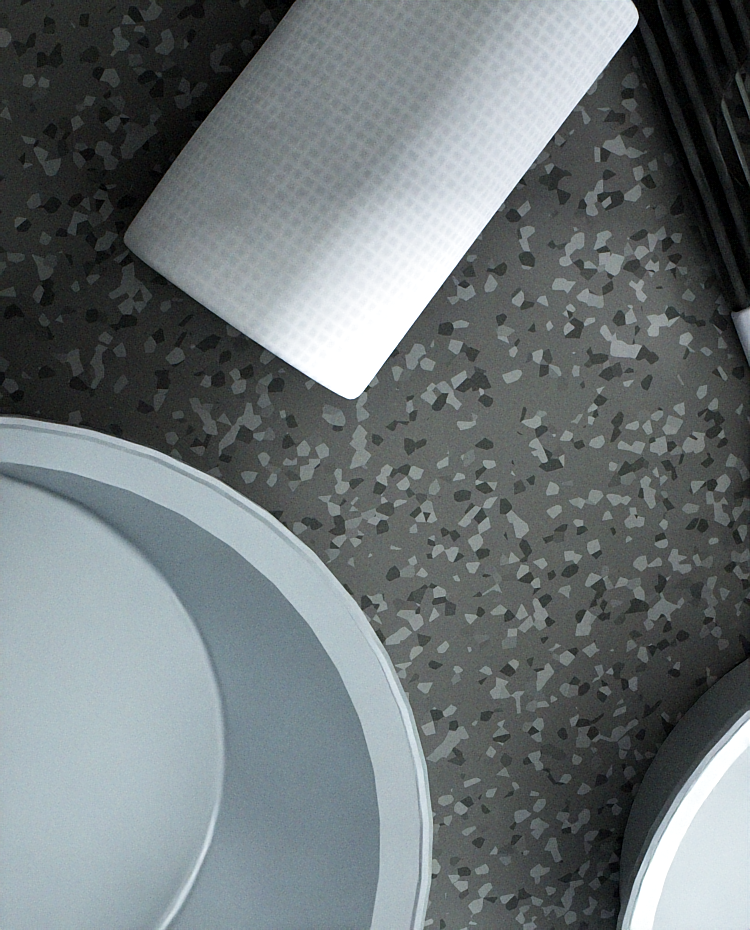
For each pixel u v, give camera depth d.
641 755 0.450
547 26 0.337
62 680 0.404
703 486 0.429
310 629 0.365
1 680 0.401
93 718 0.409
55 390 0.384
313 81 0.338
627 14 0.345
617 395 0.416
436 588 0.422
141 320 0.384
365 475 0.408
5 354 0.379
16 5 0.354
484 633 0.429
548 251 0.400
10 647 0.399
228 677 0.408
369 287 0.347
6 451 0.336
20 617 0.397
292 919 0.408
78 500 0.387
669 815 0.409
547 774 0.446
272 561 0.356
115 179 0.372
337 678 0.371
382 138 0.338
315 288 0.344
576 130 0.391
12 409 0.384
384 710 0.373
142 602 0.403
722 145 0.400
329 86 0.337
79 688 0.406
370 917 0.391
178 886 0.429
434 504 0.415
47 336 0.380
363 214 0.341
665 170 0.399
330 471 0.406
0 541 0.390
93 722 0.410
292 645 0.377
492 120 0.341
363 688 0.371
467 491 0.415
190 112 0.370
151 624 0.405
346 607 0.361
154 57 0.364
